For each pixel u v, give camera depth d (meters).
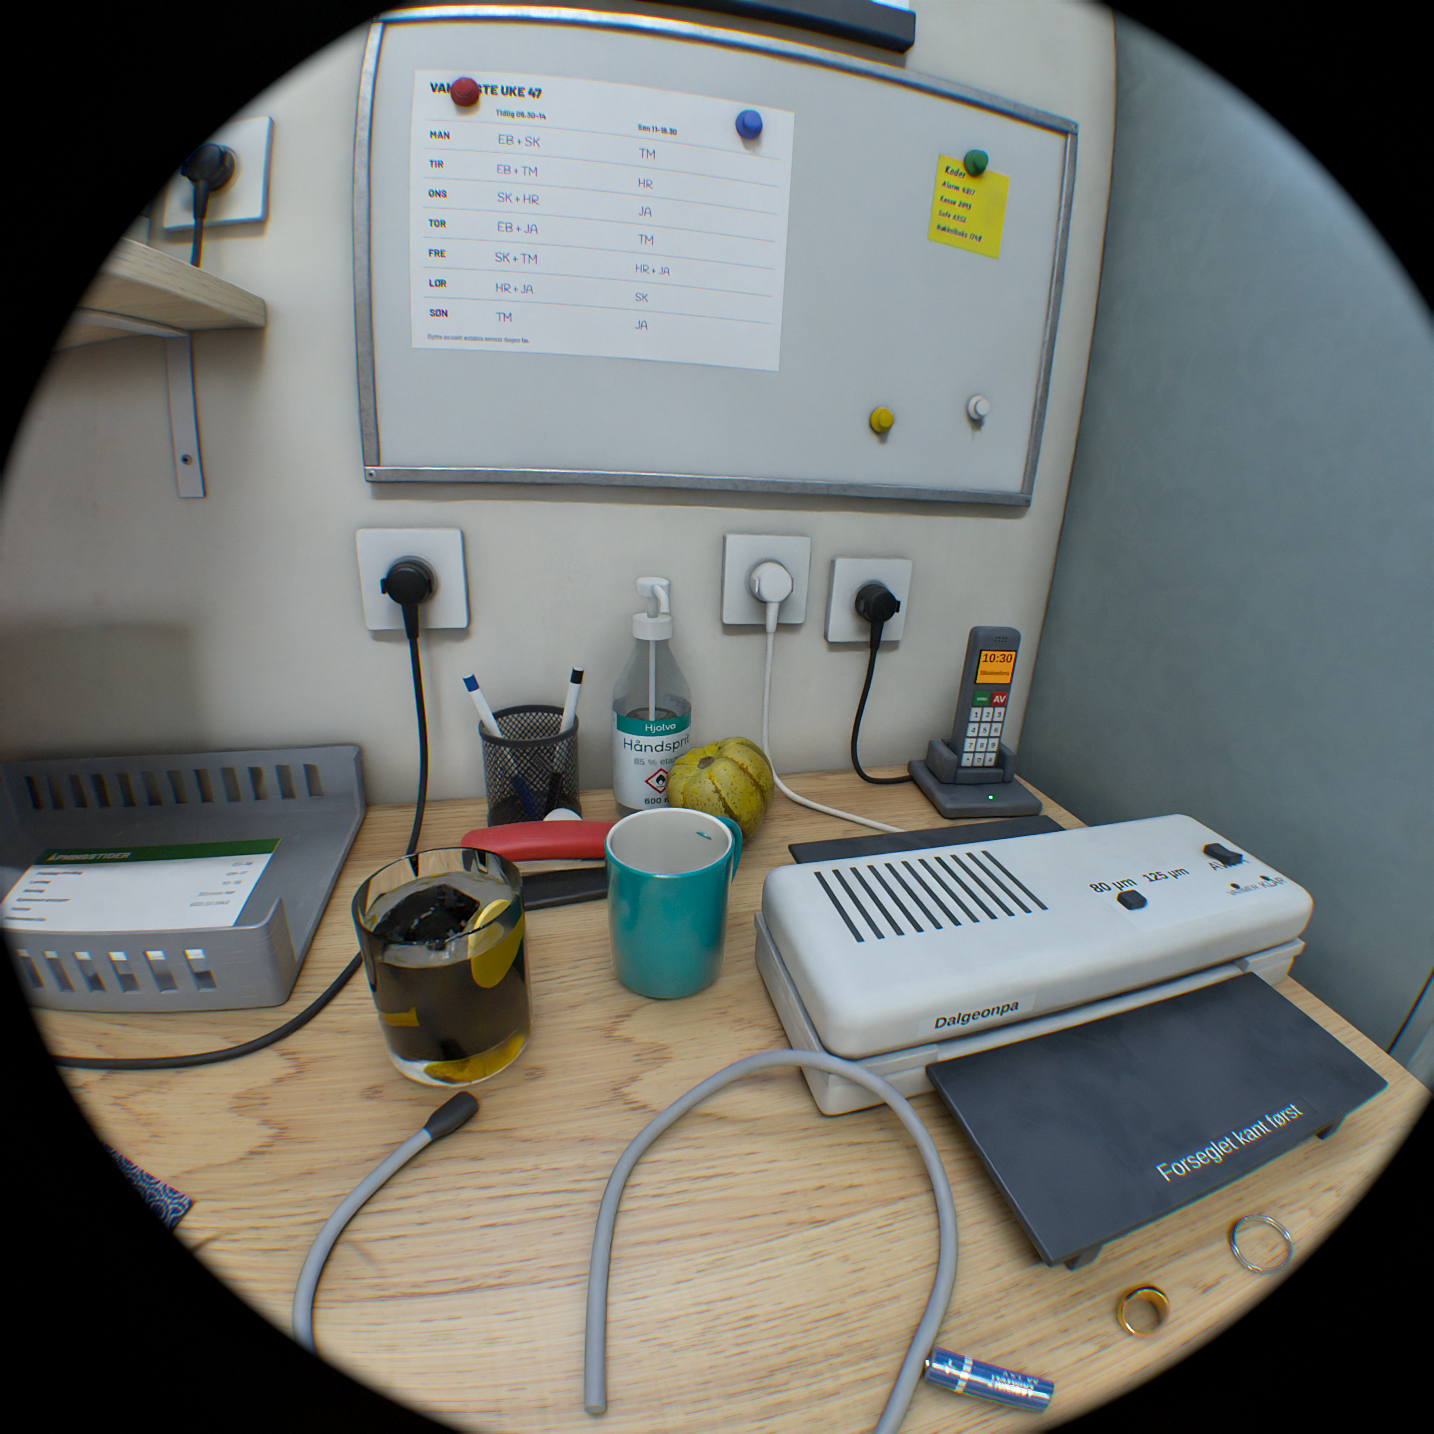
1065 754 0.730
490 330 0.504
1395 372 0.379
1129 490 0.624
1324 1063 0.332
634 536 0.601
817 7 0.465
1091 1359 0.226
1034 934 0.369
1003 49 0.528
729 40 0.466
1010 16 0.516
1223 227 0.489
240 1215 0.257
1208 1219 0.284
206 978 0.386
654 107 0.476
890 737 0.755
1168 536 0.585
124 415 0.452
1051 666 0.745
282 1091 0.325
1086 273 0.627
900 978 0.333
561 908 0.494
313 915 0.444
